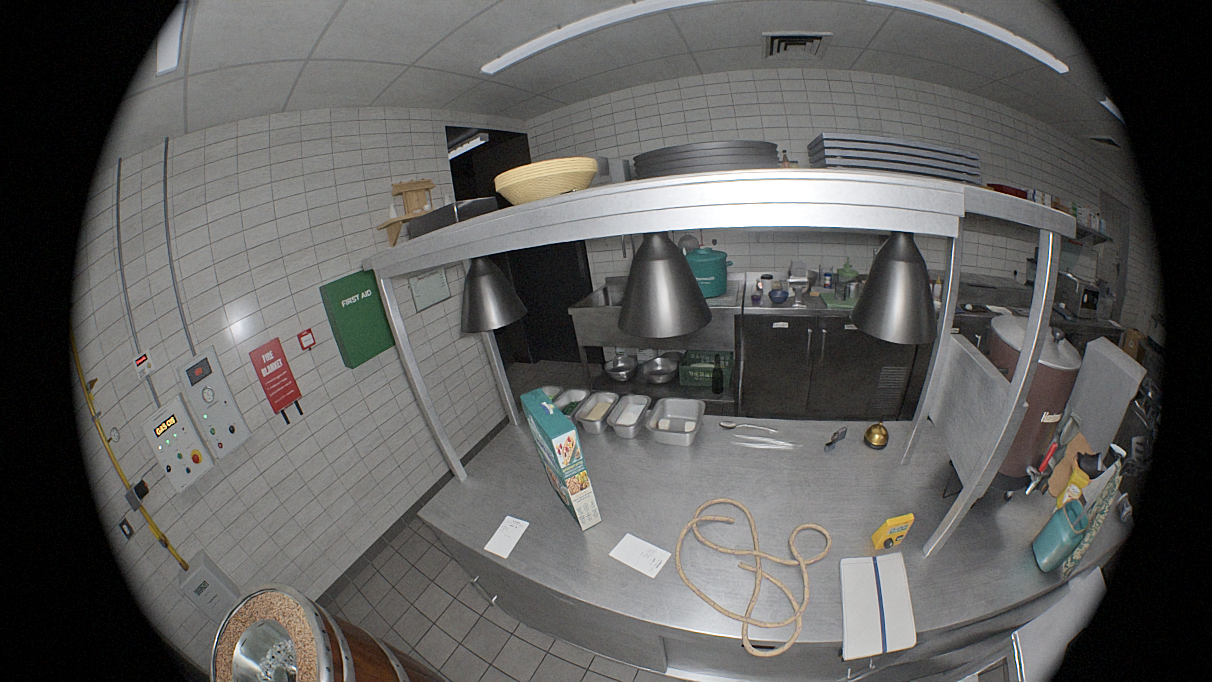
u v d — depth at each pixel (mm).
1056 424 207
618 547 651
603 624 611
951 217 206
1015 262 1295
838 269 2083
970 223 1469
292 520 941
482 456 1008
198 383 539
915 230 234
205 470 501
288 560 832
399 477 1680
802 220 288
